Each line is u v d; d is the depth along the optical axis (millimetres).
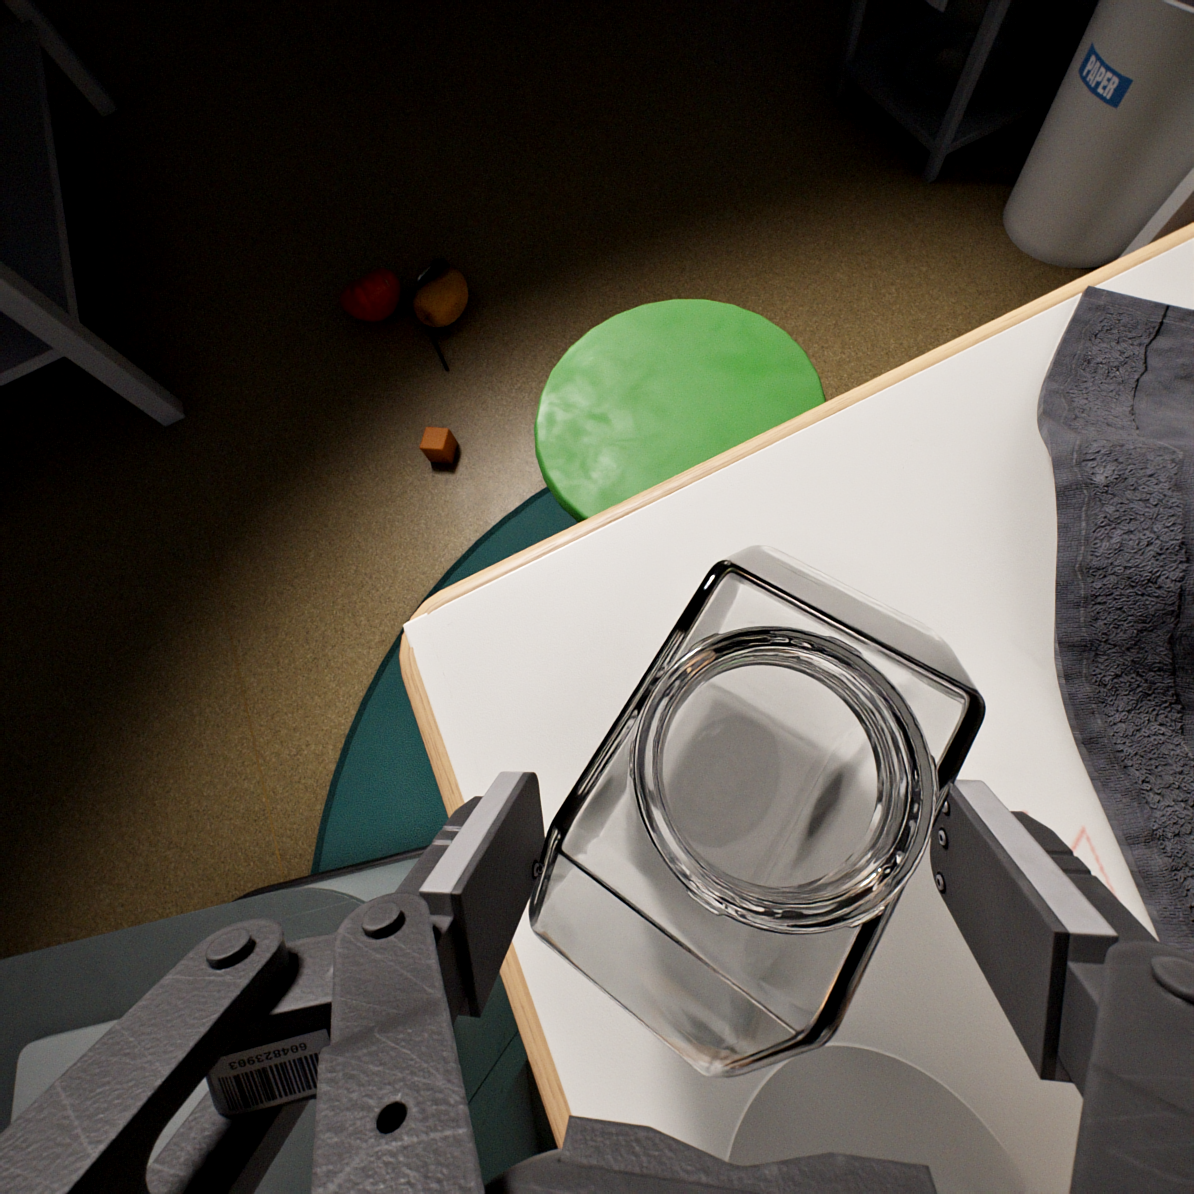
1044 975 69
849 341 861
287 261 1087
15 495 984
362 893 434
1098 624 180
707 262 948
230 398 991
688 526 230
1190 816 171
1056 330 237
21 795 797
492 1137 437
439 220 1068
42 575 919
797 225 949
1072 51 922
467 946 83
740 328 525
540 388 909
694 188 1008
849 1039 169
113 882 740
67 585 906
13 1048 402
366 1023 61
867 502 223
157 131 1288
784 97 1053
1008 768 186
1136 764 177
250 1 1420
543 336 943
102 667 848
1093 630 181
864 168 970
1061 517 190
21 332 852
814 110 1031
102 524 937
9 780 807
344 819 721
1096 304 233
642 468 491
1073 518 187
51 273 889
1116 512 180
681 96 1092
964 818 90
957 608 205
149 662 840
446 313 937
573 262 988
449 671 223
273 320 1040
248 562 874
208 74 1337
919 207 927
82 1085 57
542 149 1095
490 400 914
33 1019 407
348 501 887
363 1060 52
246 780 761
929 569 211
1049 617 200
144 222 1185
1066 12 907
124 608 877
